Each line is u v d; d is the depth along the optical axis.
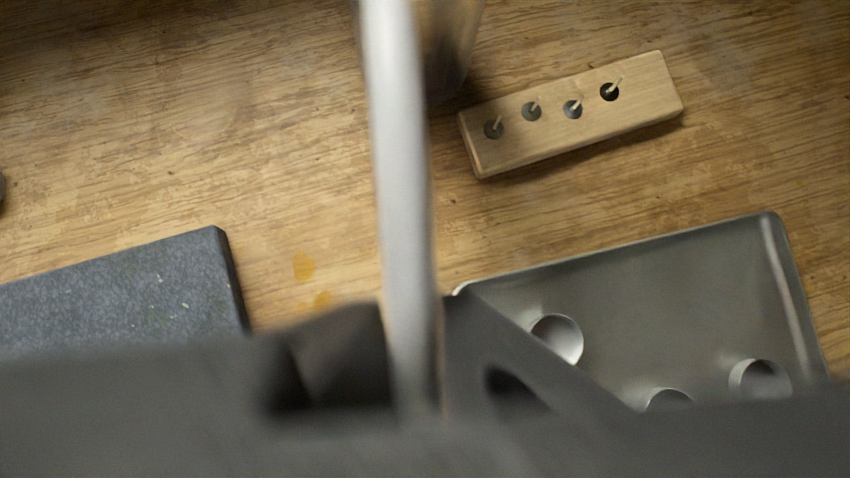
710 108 0.516
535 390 0.074
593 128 0.488
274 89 0.502
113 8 0.505
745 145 0.513
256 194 0.490
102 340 0.441
